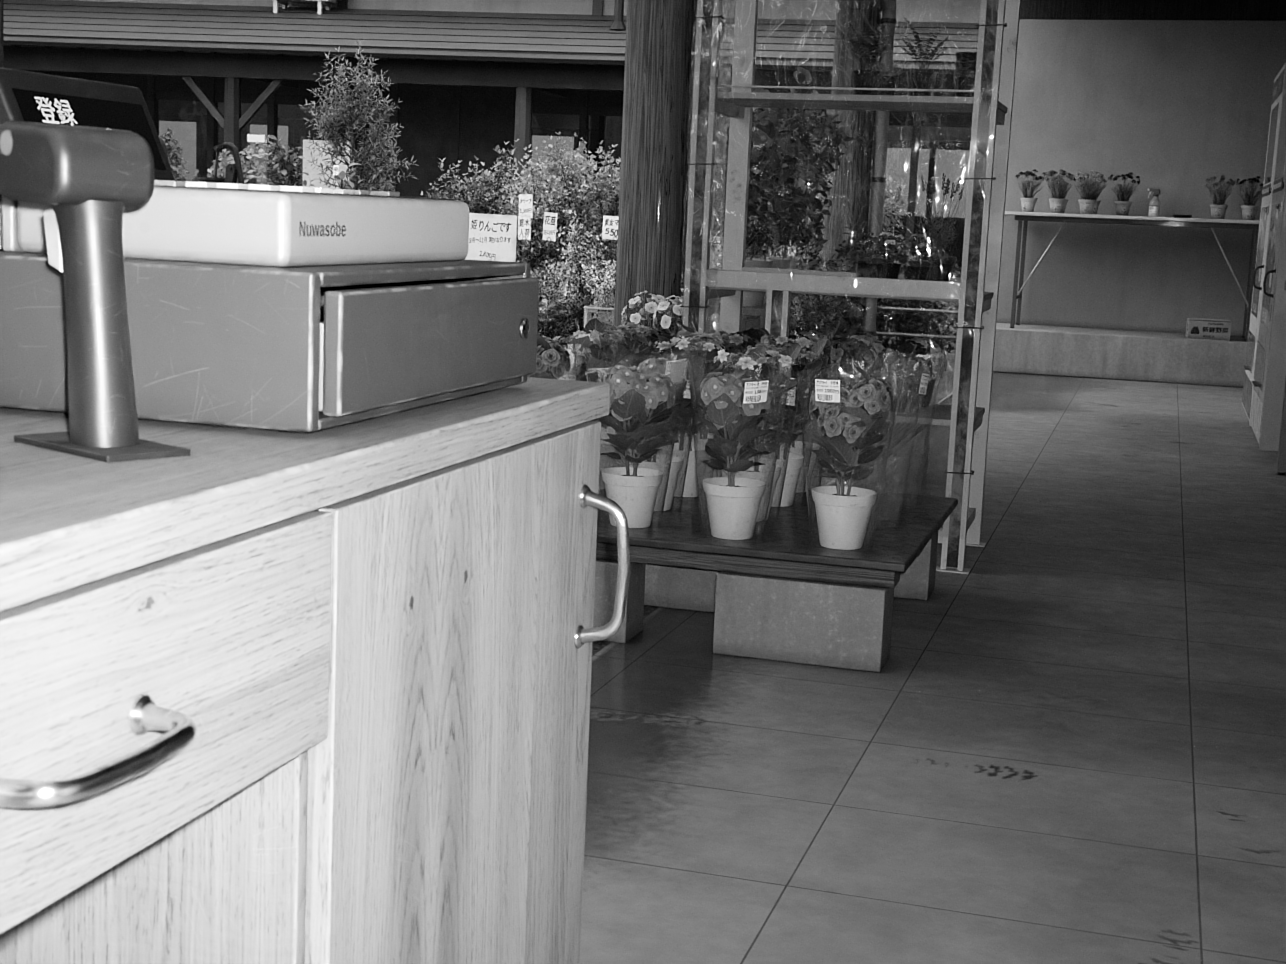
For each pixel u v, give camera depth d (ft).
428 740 4.162
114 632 2.847
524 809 4.875
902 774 10.704
